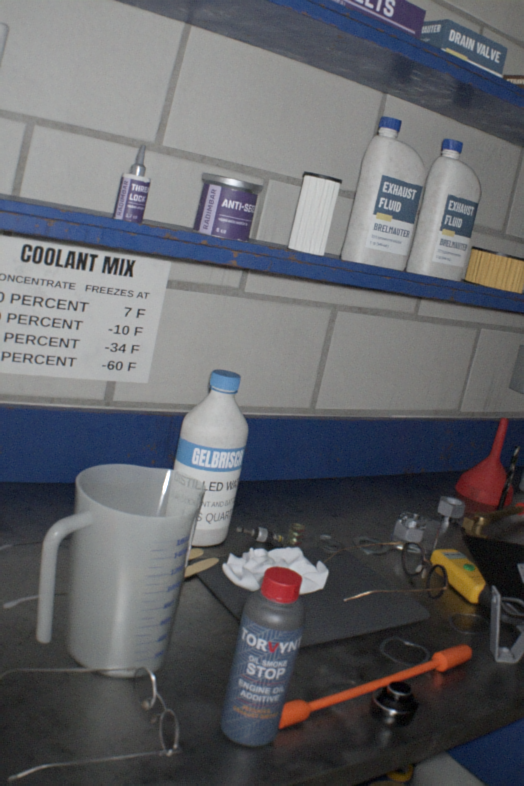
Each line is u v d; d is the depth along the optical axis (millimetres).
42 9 963
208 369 1263
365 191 1167
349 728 685
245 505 1203
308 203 1091
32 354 1064
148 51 1076
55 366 1090
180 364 1228
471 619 977
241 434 1020
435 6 1387
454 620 965
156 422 1176
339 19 926
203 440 992
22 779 489
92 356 1125
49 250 1049
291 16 915
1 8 927
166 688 680
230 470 1017
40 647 682
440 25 1156
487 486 1485
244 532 1067
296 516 1208
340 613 914
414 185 1196
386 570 1081
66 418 1079
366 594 981
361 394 1487
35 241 1033
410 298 1509
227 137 1190
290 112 1250
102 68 1039
